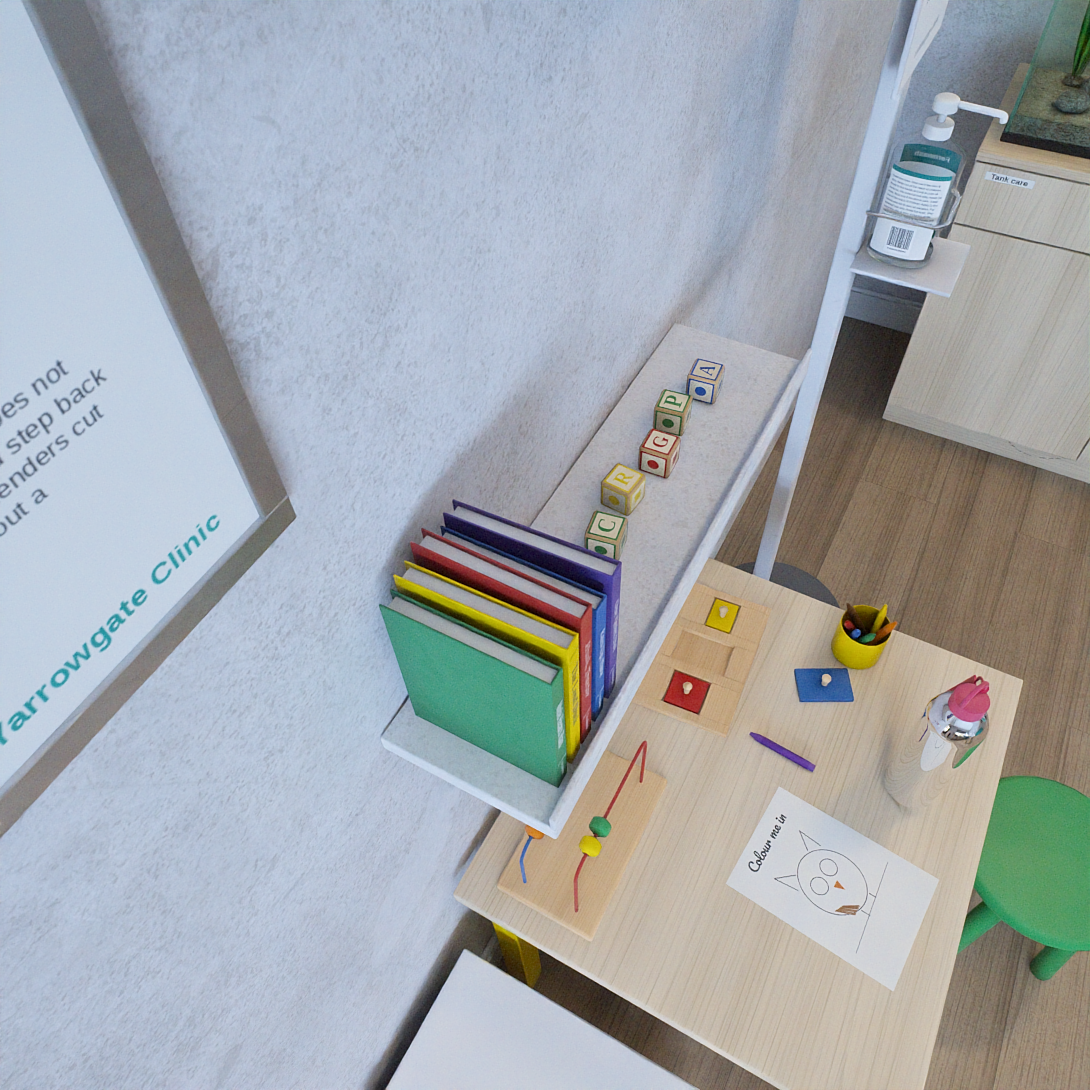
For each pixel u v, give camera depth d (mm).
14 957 444
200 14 343
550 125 622
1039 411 1944
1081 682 1759
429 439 632
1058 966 1378
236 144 382
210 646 494
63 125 301
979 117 1986
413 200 511
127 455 378
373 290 508
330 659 620
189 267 366
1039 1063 1358
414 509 650
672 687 1214
